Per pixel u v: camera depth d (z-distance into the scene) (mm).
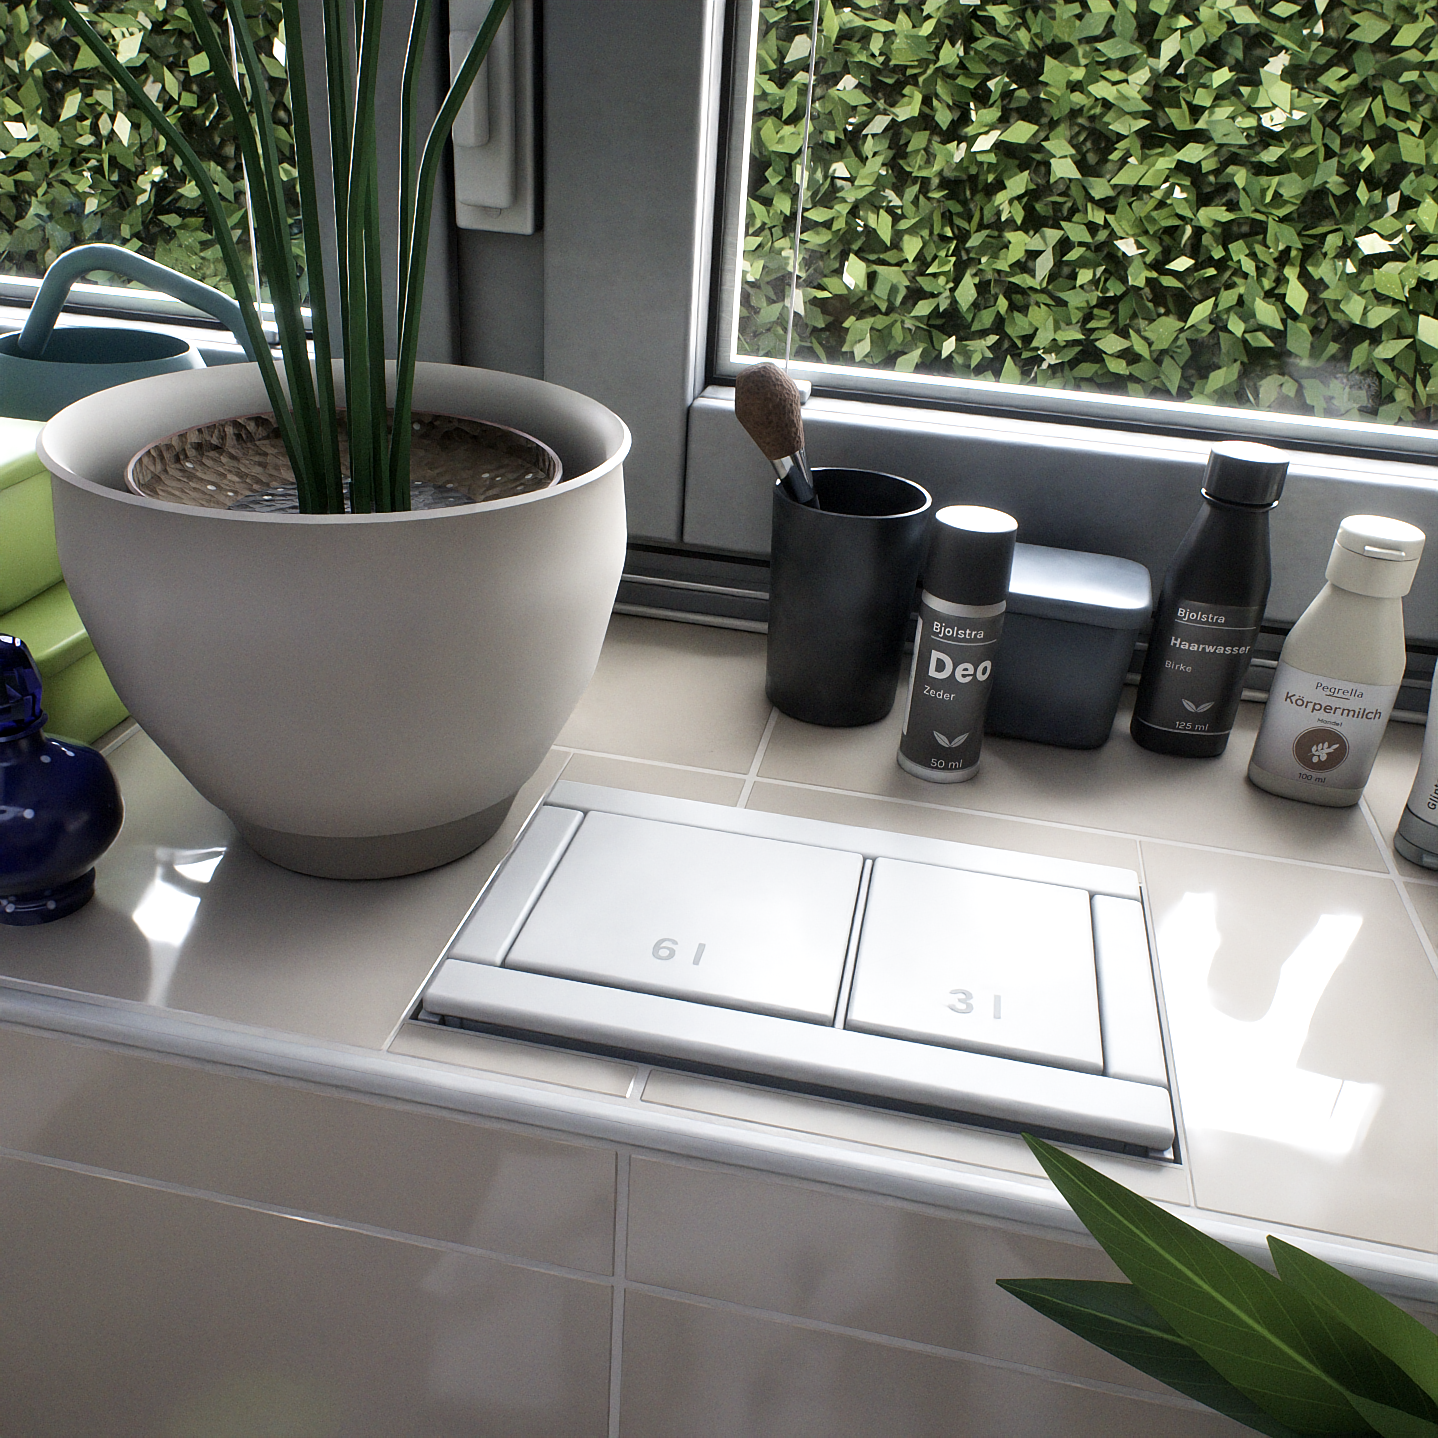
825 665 567
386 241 612
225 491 453
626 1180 377
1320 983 442
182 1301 445
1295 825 534
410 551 365
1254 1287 265
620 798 503
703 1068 391
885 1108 385
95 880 442
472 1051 388
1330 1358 265
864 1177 357
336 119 383
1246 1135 377
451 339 631
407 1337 430
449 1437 451
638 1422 427
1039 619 550
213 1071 390
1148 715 575
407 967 420
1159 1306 270
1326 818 540
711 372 651
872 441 610
